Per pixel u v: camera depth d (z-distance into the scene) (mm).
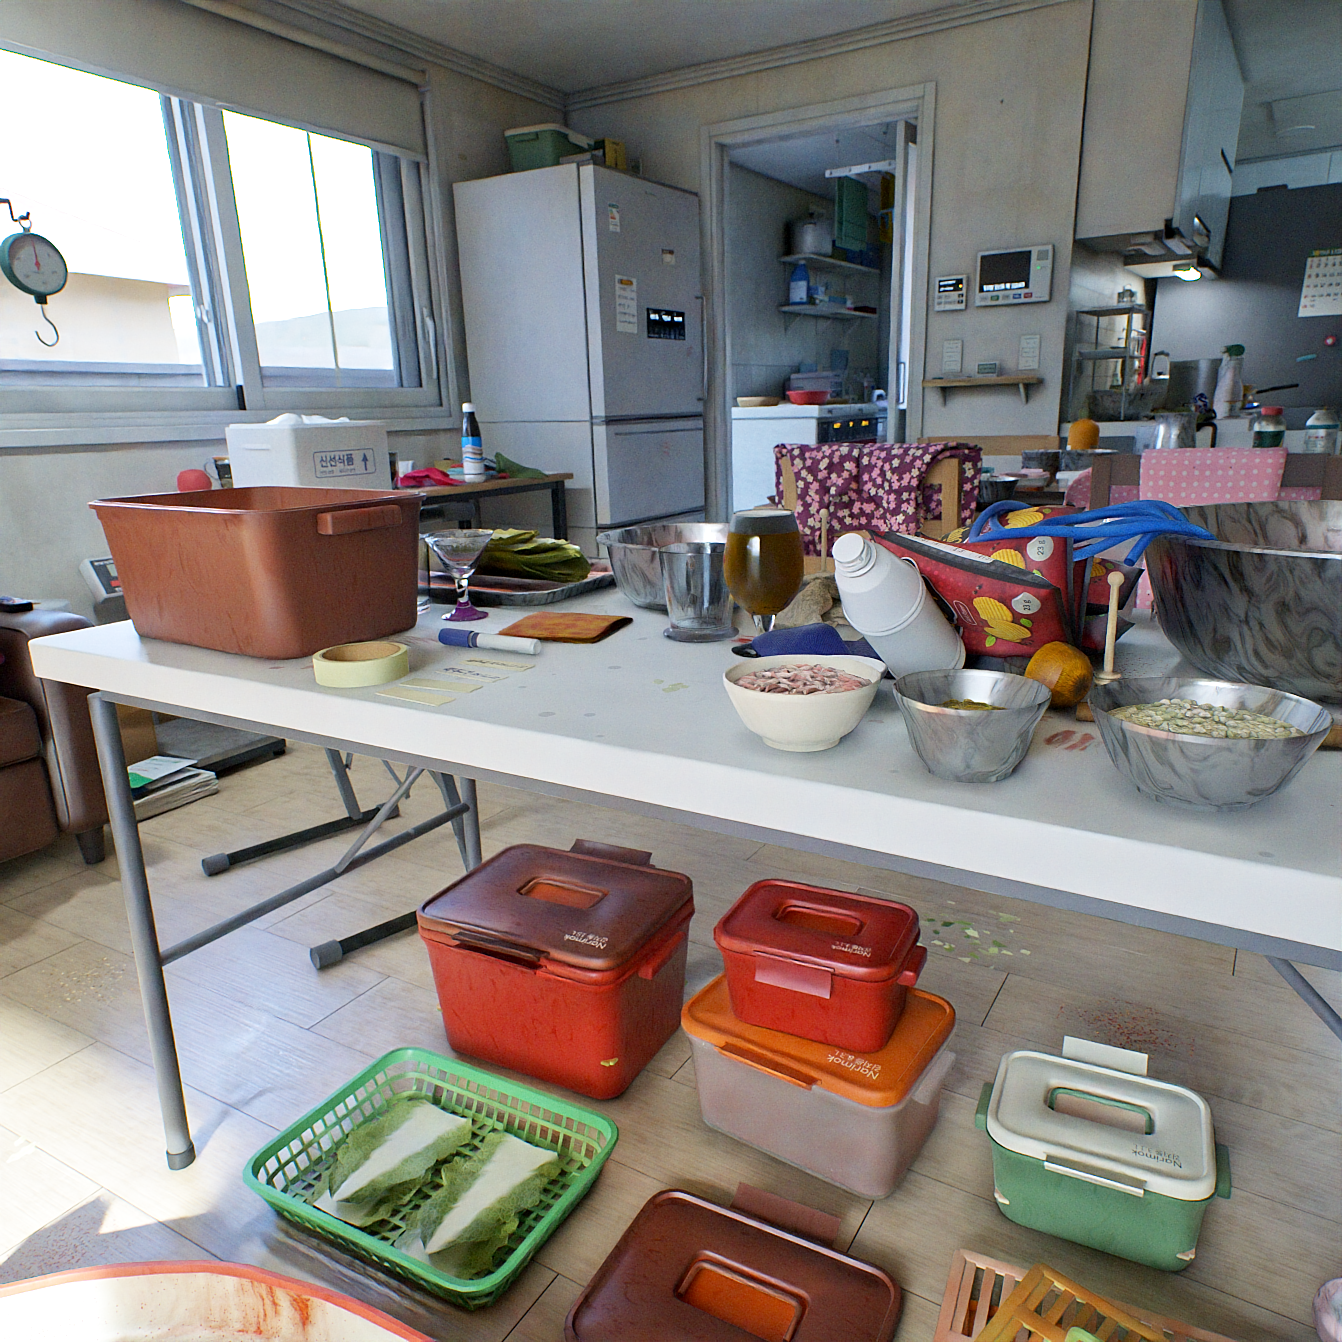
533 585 1465
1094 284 4092
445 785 1987
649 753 763
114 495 3045
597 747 787
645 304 4049
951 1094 1493
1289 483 1891
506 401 4126
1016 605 793
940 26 3712
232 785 2806
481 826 2481
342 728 941
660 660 1033
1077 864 613
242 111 3226
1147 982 1763
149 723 2809
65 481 2925
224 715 1099
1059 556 867
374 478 3124
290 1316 1117
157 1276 1132
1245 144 5957
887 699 879
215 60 3146
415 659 1065
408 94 3783
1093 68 3531
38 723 2176
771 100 4097
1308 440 2550
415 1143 1393
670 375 4262
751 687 748
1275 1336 1119
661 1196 1289
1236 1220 1267
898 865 719
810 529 2336
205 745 2903
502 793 2688
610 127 4488
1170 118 3451
